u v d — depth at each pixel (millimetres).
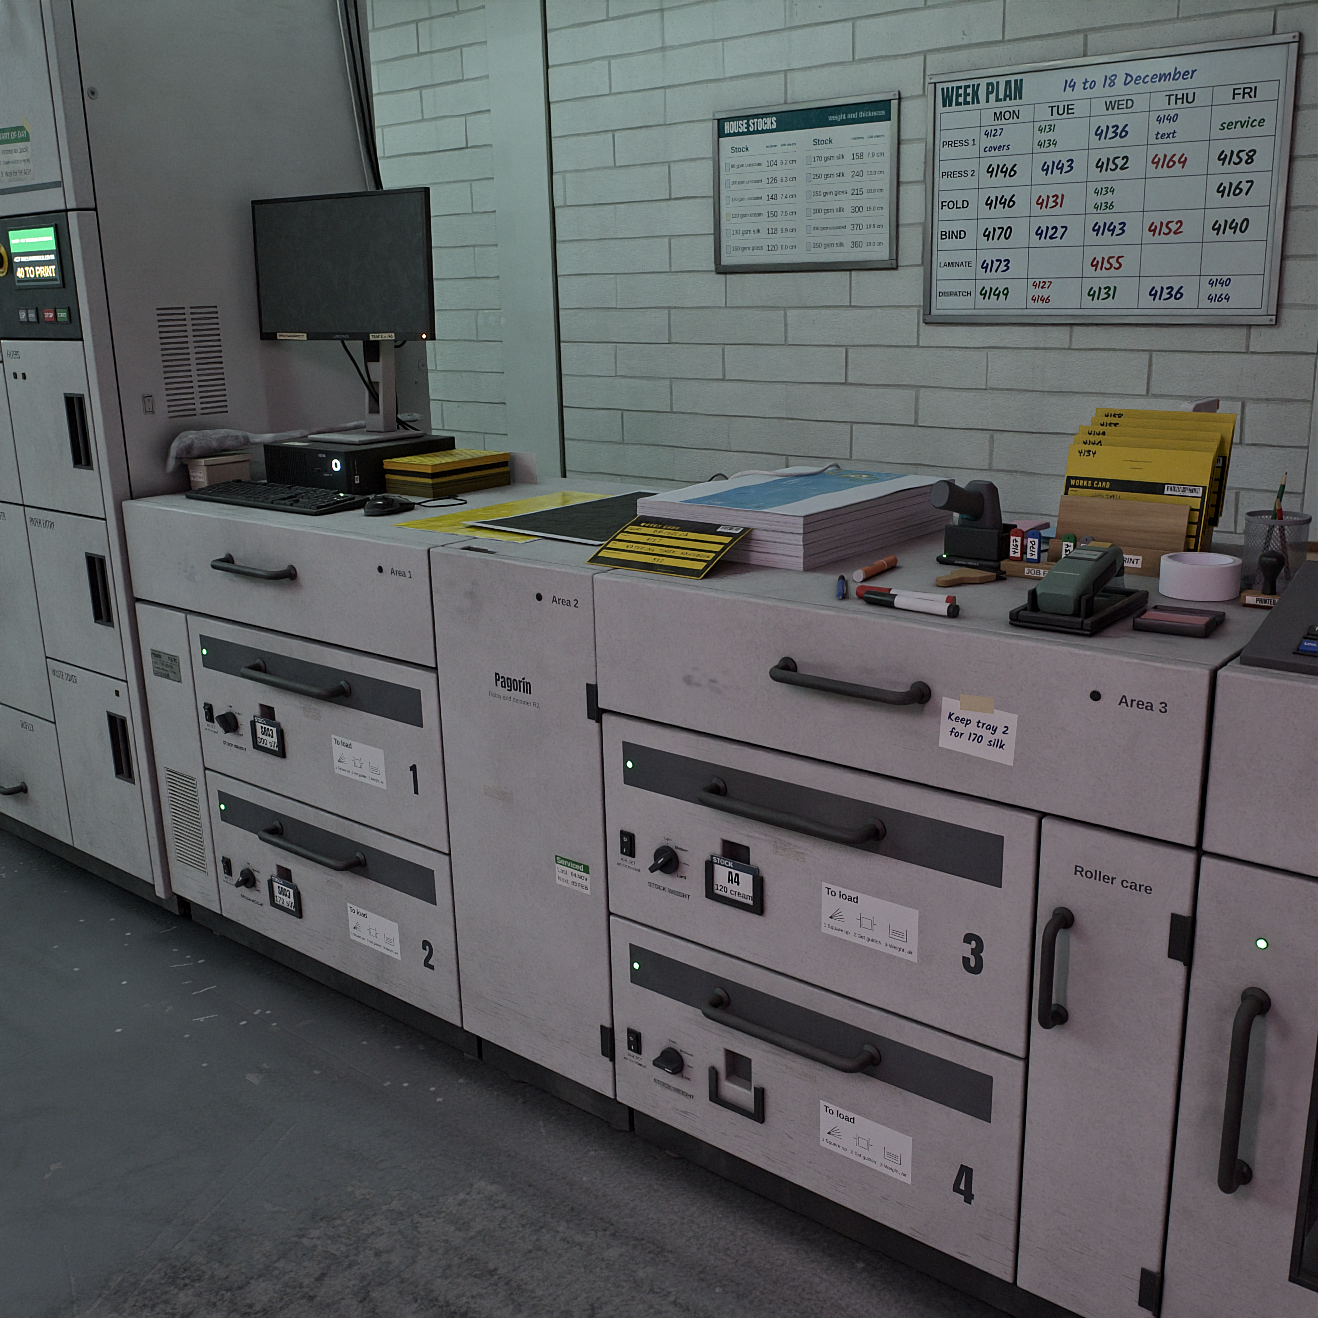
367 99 3183
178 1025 2773
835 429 4115
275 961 3028
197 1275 2065
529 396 4880
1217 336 3358
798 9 3888
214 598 2730
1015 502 3796
